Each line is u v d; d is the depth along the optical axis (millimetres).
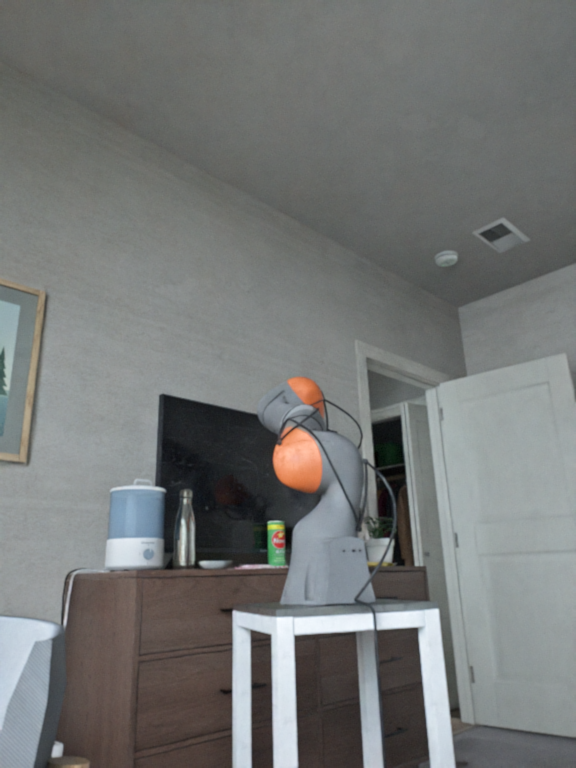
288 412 1747
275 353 2862
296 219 3247
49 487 1933
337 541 1375
